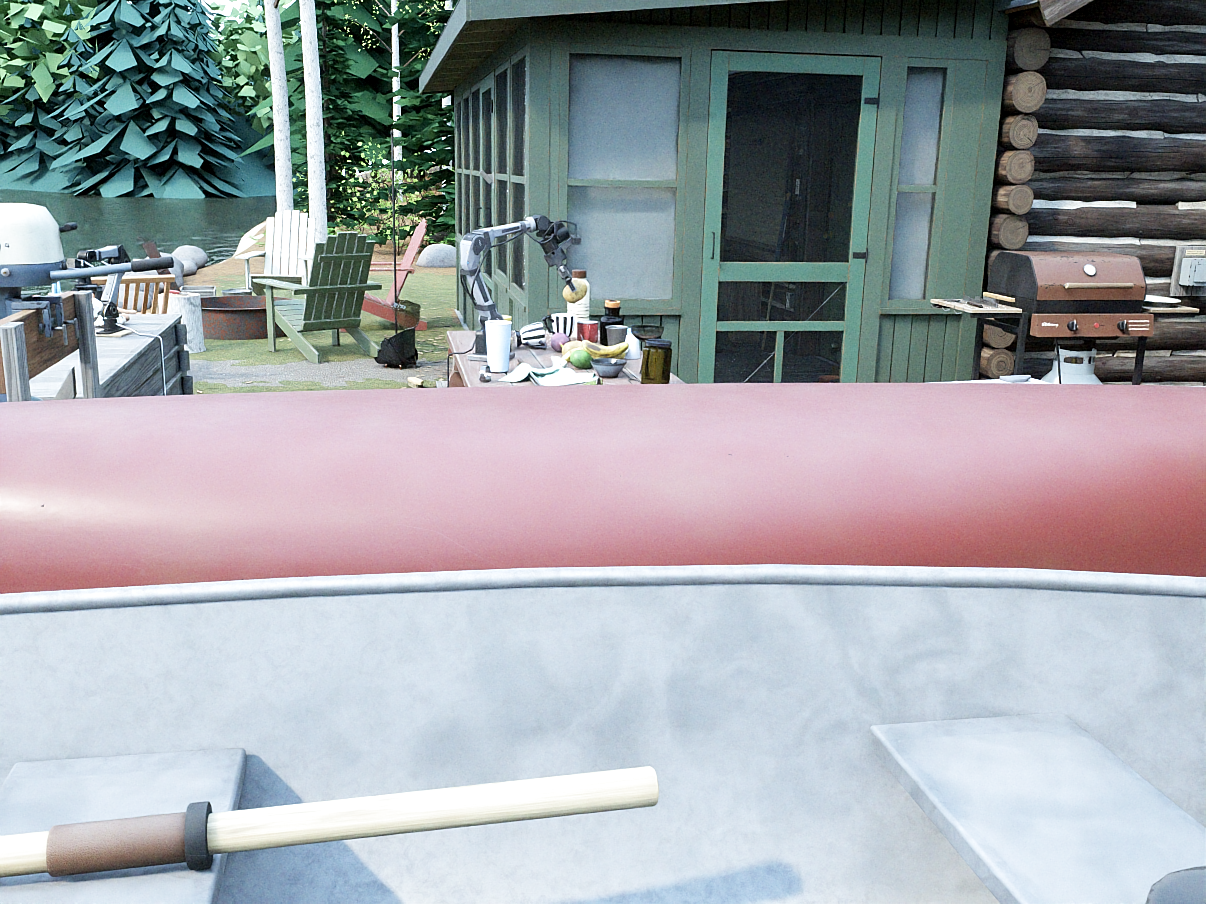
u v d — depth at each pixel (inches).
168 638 54.87
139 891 43.81
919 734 54.17
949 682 57.05
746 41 225.32
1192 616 55.49
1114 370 262.60
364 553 67.84
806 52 227.96
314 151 568.89
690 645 57.30
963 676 57.01
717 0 212.10
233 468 69.73
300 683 55.71
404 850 55.90
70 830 43.99
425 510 68.76
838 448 75.90
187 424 74.42
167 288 287.28
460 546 68.28
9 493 68.20
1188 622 55.54
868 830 57.20
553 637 57.05
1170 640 55.72
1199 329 263.49
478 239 158.66
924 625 57.07
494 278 293.16
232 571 67.44
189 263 575.46
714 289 236.50
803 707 57.34
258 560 67.52
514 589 56.99
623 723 57.07
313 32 557.50
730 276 236.44
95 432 72.28
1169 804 48.64
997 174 243.42
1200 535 80.94
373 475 69.96
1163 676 55.84
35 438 71.48
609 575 56.90
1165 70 246.55
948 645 57.02
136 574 67.39
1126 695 56.12
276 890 55.07
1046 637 56.62
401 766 56.07
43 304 135.93
